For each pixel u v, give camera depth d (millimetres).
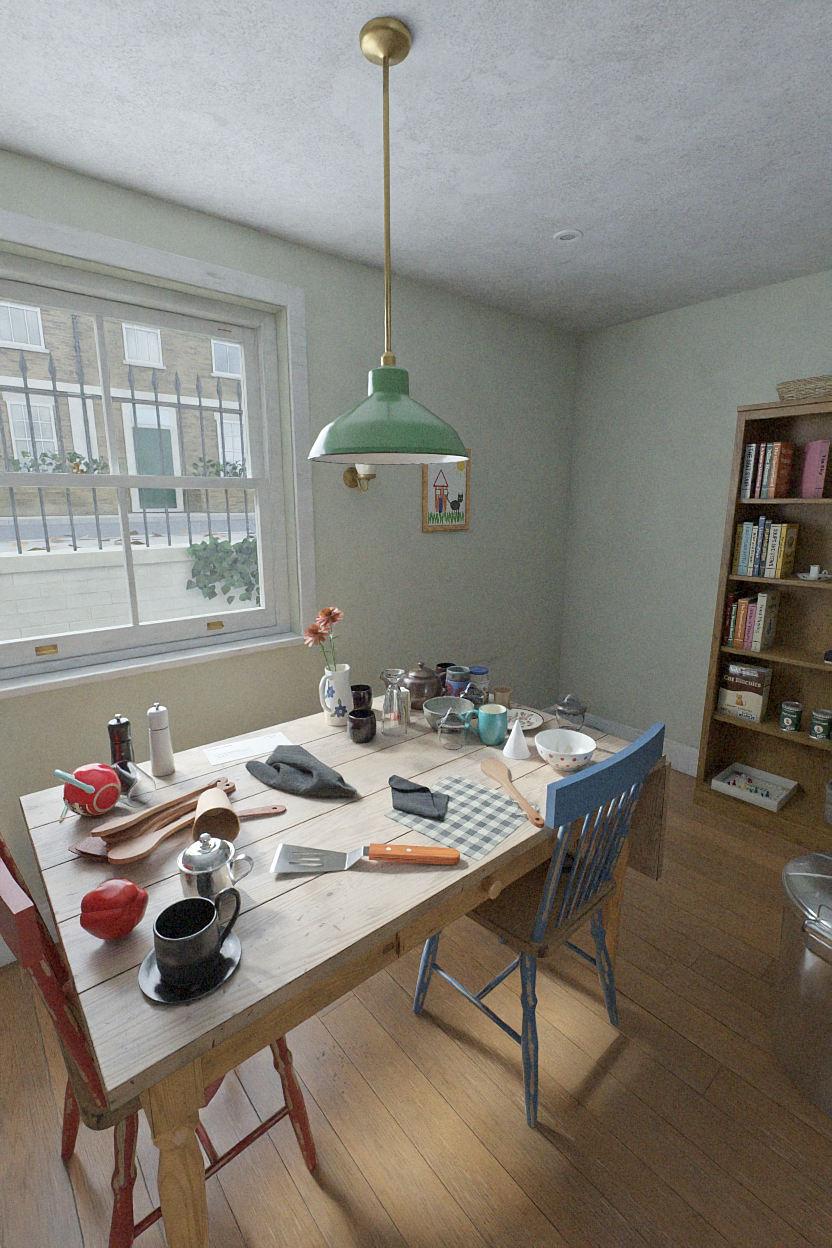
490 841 1100
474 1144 1247
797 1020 1343
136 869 1020
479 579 2871
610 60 1157
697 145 1436
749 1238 1088
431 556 2632
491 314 2634
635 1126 1282
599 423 3053
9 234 1466
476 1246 1077
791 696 2492
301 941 853
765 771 2616
